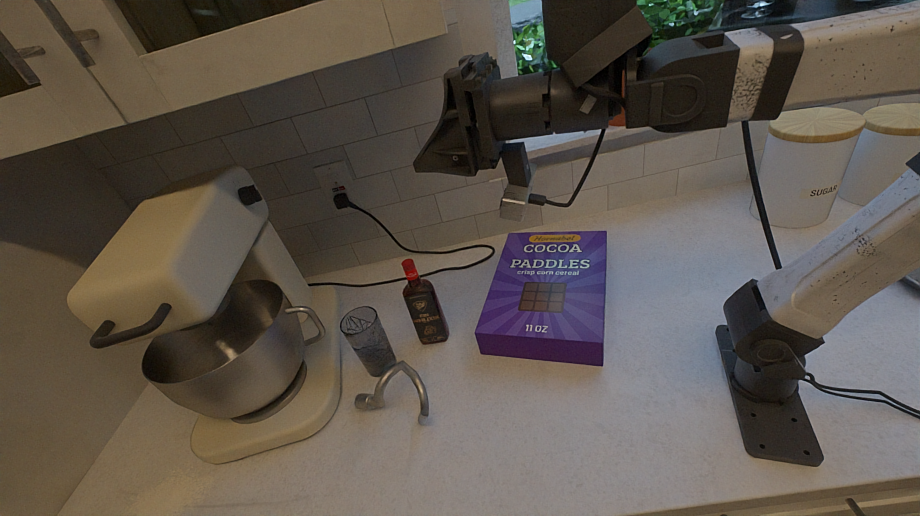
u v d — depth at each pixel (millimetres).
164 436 697
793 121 680
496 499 488
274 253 730
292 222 906
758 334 428
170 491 606
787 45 275
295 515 532
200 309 472
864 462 430
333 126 781
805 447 445
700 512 446
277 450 619
